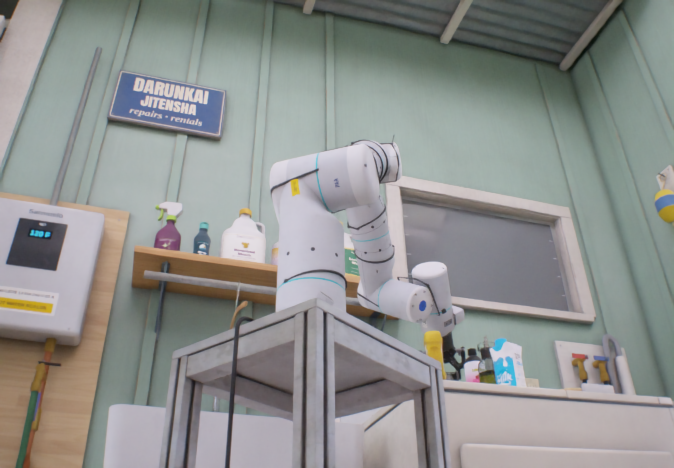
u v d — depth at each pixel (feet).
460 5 10.220
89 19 8.680
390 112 9.529
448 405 4.313
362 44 10.195
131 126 7.926
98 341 6.323
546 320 8.318
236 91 8.795
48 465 5.572
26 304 5.960
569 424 4.526
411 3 10.246
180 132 8.064
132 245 7.060
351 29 10.317
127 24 8.795
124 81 8.157
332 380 2.757
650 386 8.267
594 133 10.691
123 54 8.473
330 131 8.881
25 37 8.097
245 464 4.215
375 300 5.732
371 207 5.435
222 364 3.111
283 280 3.632
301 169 4.009
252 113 8.666
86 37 8.486
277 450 4.326
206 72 8.814
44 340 6.051
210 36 9.225
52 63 8.071
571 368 7.950
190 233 7.372
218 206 7.691
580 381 7.885
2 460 5.470
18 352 6.014
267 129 8.594
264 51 9.345
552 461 4.205
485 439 4.259
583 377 7.736
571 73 11.612
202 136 8.188
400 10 10.356
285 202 3.925
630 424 4.690
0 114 7.362
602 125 10.509
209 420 4.283
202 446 4.186
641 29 9.863
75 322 6.023
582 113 11.083
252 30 9.572
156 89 8.250
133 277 6.607
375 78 9.842
